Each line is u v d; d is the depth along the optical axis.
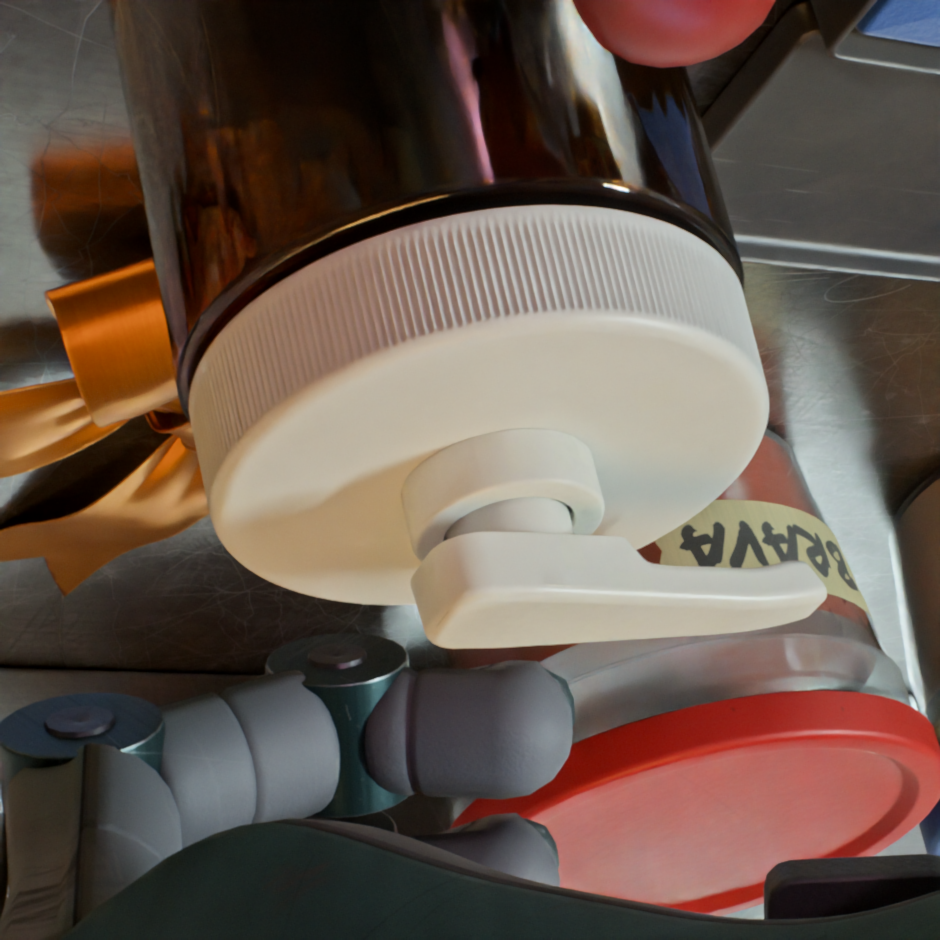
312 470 0.401
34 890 0.228
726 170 0.526
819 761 0.593
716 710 0.567
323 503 0.411
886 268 0.567
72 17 0.442
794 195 0.540
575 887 0.631
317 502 0.410
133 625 0.648
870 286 0.587
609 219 0.392
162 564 0.624
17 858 0.237
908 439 0.660
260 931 0.195
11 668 0.651
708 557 0.591
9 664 0.651
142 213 0.497
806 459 0.656
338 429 0.392
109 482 0.583
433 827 0.696
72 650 0.653
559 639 0.415
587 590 0.404
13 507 0.583
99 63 0.454
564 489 0.406
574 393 0.399
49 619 0.635
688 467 0.430
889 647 0.781
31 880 0.230
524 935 0.189
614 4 0.355
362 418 0.391
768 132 0.518
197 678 0.678
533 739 0.269
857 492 0.681
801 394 0.625
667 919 0.192
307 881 0.196
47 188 0.483
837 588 0.609
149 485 0.569
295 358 0.385
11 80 0.453
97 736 0.254
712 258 0.408
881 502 0.690
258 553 0.421
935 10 0.476
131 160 0.481
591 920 0.191
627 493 0.433
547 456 0.404
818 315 0.593
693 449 0.425
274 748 0.263
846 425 0.645
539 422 0.405
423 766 0.270
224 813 0.261
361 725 0.269
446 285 0.380
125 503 0.572
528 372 0.390
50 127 0.467
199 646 0.668
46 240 0.497
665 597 0.412
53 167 0.477
